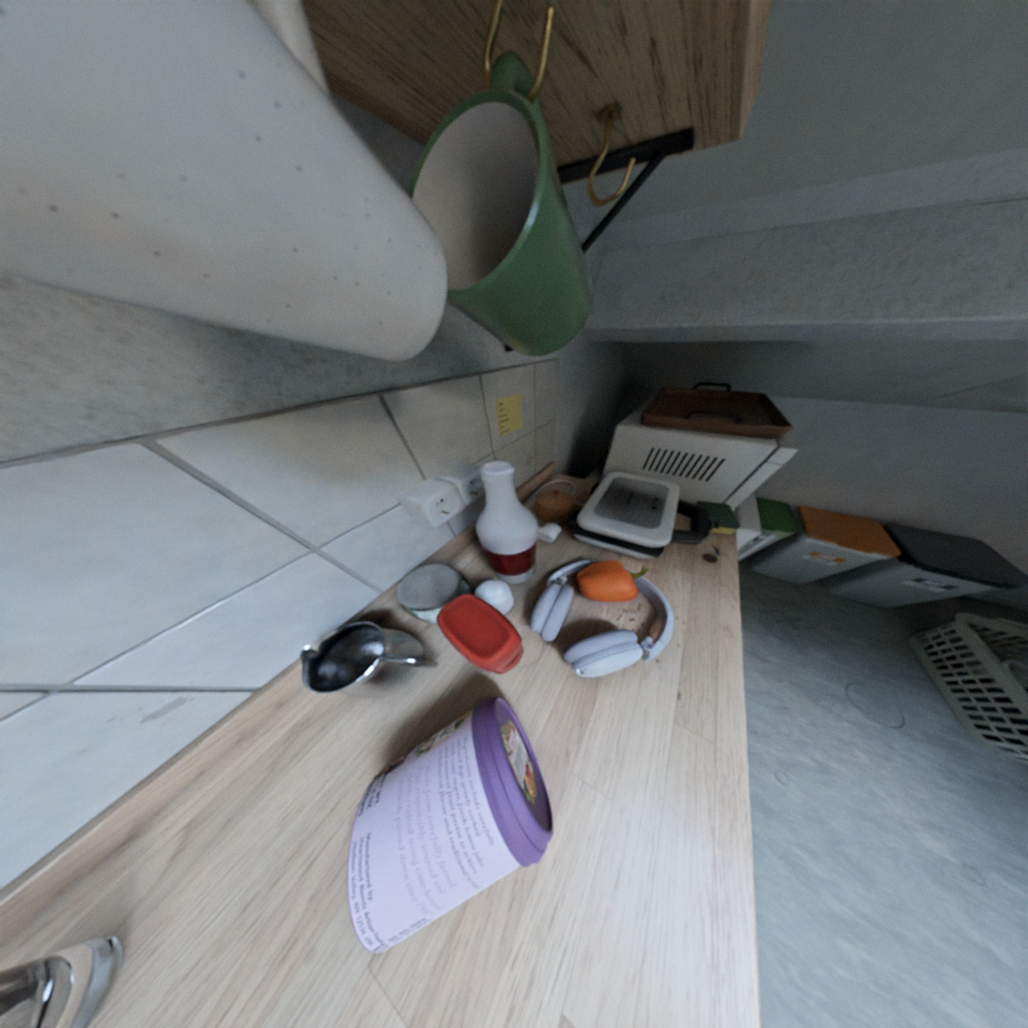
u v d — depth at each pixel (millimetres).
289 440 188
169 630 179
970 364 580
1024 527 933
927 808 680
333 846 202
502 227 144
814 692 899
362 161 58
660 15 111
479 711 213
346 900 183
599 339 547
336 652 272
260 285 57
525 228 99
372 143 166
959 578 894
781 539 1210
